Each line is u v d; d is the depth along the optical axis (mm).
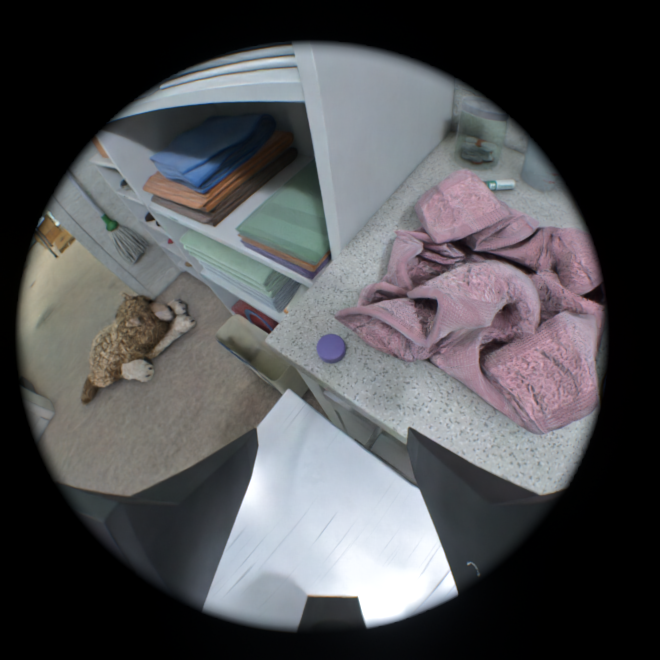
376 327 262
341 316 251
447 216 247
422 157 414
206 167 572
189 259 1007
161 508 57
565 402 164
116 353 1271
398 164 358
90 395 1375
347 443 241
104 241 1278
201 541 71
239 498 97
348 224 331
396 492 214
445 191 250
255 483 238
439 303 167
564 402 164
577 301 185
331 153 238
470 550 64
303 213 502
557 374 169
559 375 167
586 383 148
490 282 172
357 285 313
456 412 227
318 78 179
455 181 247
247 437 109
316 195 522
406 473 764
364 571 190
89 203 1089
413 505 207
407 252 248
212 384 1313
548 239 233
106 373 1300
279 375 1262
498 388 203
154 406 1314
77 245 2354
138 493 67
